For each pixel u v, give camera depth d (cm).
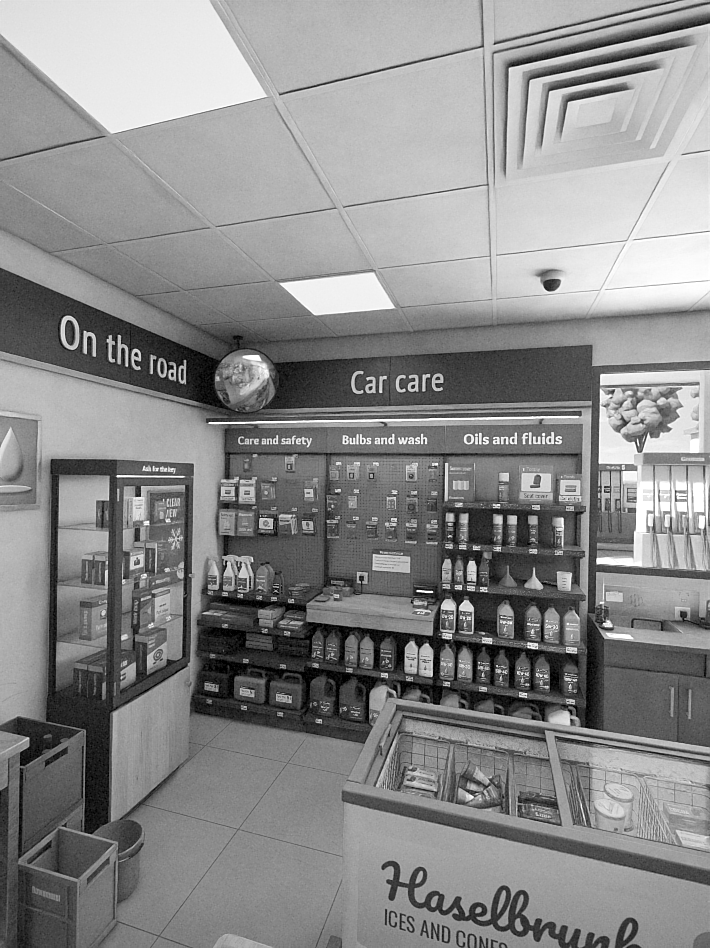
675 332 311.2
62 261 250.7
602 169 169.5
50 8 114.0
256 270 259.3
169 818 252.1
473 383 346.7
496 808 163.9
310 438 377.3
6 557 225.0
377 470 366.0
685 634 283.1
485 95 138.2
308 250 235.2
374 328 356.7
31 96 141.7
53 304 244.1
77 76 133.5
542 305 303.5
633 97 137.0
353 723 325.4
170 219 208.9
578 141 154.7
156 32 119.7
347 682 332.8
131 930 190.0
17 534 230.0
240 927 192.1
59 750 201.3
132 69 130.8
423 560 355.5
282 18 116.0
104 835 216.0
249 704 349.6
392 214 201.6
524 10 113.0
